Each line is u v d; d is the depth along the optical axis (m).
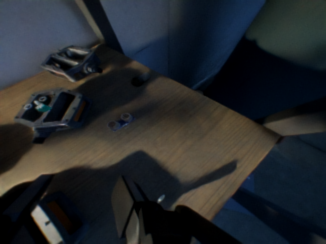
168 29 0.462
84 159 0.171
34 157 0.177
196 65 0.923
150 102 0.211
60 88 0.196
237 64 0.531
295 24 0.306
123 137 0.183
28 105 0.184
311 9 0.272
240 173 0.152
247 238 0.824
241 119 0.186
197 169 0.157
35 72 0.287
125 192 0.074
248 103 0.600
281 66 0.383
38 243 0.120
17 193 0.054
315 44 0.297
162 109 0.203
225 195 0.142
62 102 0.196
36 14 0.220
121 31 0.346
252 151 0.163
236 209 0.891
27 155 0.179
